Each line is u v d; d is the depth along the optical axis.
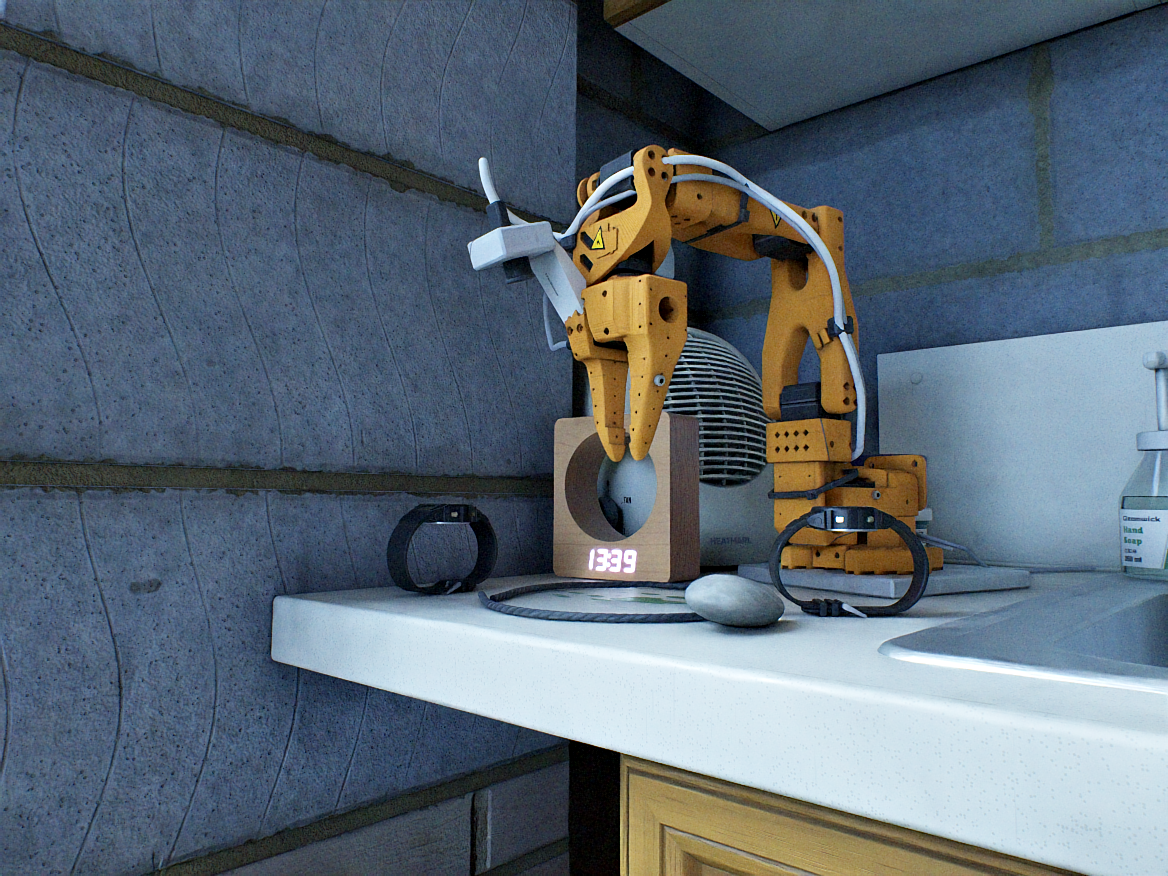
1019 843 0.231
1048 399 0.784
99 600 0.447
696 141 1.088
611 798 0.900
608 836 0.894
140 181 0.473
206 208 0.501
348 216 0.574
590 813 0.875
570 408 0.730
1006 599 0.520
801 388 0.572
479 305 0.658
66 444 0.439
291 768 0.523
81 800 0.436
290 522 0.531
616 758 0.910
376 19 0.599
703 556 0.716
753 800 0.311
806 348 0.969
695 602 0.375
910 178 0.899
